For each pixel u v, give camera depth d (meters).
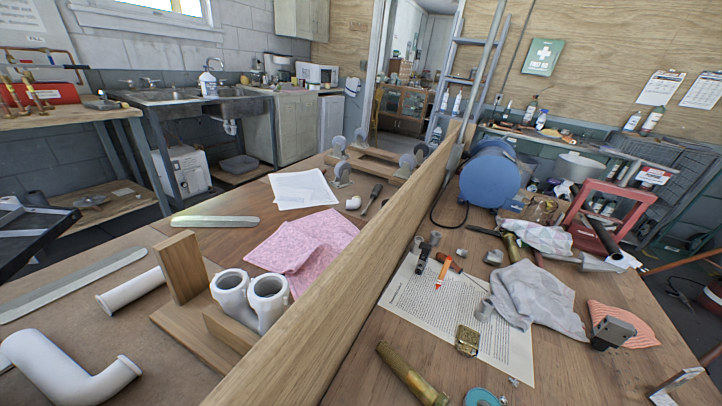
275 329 0.201
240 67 2.693
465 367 0.429
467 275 0.624
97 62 1.743
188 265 0.456
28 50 1.429
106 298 0.447
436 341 0.464
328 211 0.841
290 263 0.616
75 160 1.801
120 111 1.490
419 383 0.372
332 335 0.315
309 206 0.859
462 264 0.658
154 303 0.491
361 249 0.308
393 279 0.582
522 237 0.786
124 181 2.010
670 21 2.077
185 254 0.443
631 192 0.712
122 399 0.360
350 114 3.697
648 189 2.438
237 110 2.253
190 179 2.157
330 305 0.270
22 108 1.227
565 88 2.537
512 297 0.549
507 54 2.624
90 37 1.678
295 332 0.211
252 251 0.637
